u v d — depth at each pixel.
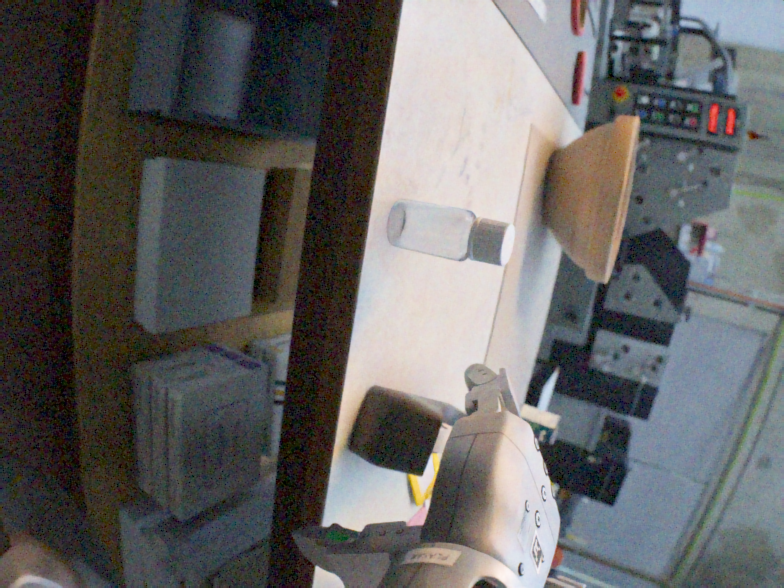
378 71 0.296
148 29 0.653
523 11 0.466
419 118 0.336
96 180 0.695
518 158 0.574
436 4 0.314
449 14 0.334
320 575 0.398
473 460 0.190
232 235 0.883
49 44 0.835
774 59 3.517
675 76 1.522
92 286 0.738
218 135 0.877
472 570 0.145
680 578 4.574
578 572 5.332
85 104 0.647
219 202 0.834
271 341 1.131
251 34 0.861
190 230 0.796
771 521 3.963
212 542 0.858
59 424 0.837
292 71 0.967
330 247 0.420
